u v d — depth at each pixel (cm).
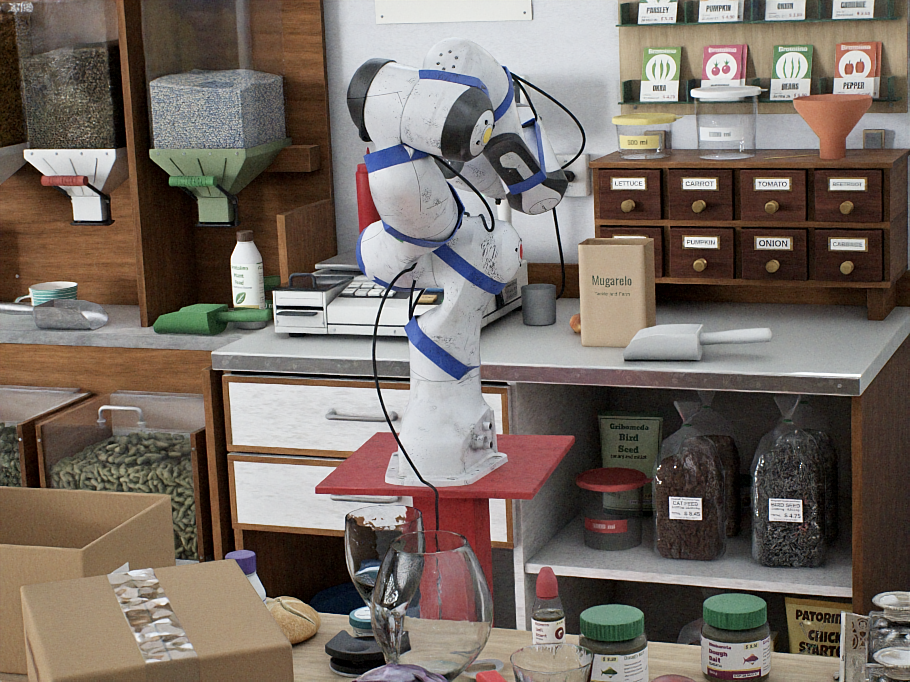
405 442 312.5
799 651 389.5
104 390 423.7
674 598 420.4
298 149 424.6
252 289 417.1
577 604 400.6
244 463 383.2
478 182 327.8
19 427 400.3
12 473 404.6
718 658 213.2
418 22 418.4
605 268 364.1
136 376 420.2
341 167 431.7
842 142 375.5
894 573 377.8
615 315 365.3
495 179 330.6
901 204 381.6
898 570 382.1
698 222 383.3
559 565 367.9
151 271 427.1
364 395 371.2
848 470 401.6
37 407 429.3
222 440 387.9
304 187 432.0
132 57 417.2
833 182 371.2
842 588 349.3
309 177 431.1
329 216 429.8
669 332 358.8
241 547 389.2
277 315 387.2
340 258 403.8
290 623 231.7
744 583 355.6
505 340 377.0
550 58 410.3
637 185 384.7
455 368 315.3
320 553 421.7
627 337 365.4
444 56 293.2
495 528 367.1
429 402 316.0
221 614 194.8
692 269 384.3
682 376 346.6
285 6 425.2
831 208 372.5
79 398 420.5
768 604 413.2
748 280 382.1
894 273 376.5
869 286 374.1
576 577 399.5
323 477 377.7
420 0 417.3
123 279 452.5
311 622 234.0
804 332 372.0
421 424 313.5
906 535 390.0
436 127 284.8
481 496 305.8
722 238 381.0
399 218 295.0
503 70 302.7
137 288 451.7
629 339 365.4
